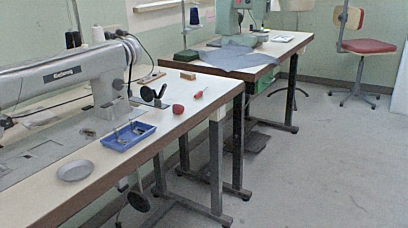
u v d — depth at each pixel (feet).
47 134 2.872
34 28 3.584
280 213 5.292
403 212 5.233
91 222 4.936
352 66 10.218
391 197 5.577
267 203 5.526
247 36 5.639
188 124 3.127
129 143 2.571
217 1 5.678
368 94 9.518
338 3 9.746
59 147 2.650
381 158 6.706
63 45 3.938
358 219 5.118
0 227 1.830
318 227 4.985
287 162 6.669
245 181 6.115
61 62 2.556
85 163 2.385
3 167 2.397
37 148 2.664
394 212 5.239
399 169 6.329
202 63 4.915
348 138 7.520
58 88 2.582
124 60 3.096
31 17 3.530
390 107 8.734
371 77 10.034
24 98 2.344
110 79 2.994
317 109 9.093
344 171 6.321
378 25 9.389
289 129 7.806
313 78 11.028
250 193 5.543
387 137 7.511
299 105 9.392
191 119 3.157
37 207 1.978
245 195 5.529
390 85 9.825
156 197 5.740
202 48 5.851
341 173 6.263
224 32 5.826
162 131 2.869
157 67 4.782
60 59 2.571
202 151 7.169
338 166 6.484
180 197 5.493
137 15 4.922
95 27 3.756
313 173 6.289
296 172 6.336
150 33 5.259
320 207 5.397
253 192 5.808
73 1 3.559
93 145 2.671
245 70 4.513
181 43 6.067
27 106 3.507
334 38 10.193
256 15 5.410
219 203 4.899
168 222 5.175
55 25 3.793
